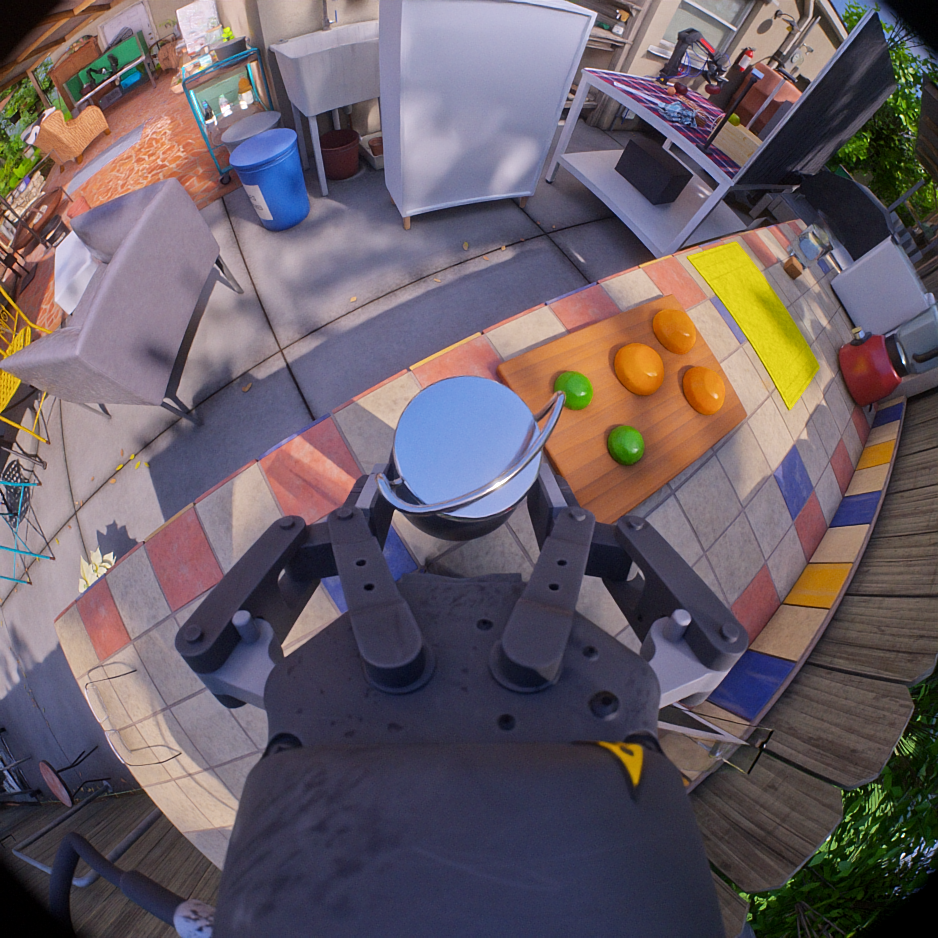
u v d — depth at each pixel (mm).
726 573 423
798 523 458
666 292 502
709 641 64
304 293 1384
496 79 819
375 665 55
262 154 987
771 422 485
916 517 289
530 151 1240
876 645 223
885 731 123
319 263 1422
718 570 422
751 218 2038
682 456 425
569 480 400
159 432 1189
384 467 144
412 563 380
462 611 78
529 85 869
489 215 1587
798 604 391
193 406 1232
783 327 542
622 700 56
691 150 907
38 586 903
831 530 453
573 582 78
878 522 377
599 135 1945
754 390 492
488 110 964
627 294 488
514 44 666
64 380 633
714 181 2074
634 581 110
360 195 1532
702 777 260
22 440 938
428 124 963
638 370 408
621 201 1446
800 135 567
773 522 450
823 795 129
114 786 728
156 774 259
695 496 437
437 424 132
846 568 353
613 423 420
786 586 434
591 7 1024
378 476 108
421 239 1506
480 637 71
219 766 289
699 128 948
